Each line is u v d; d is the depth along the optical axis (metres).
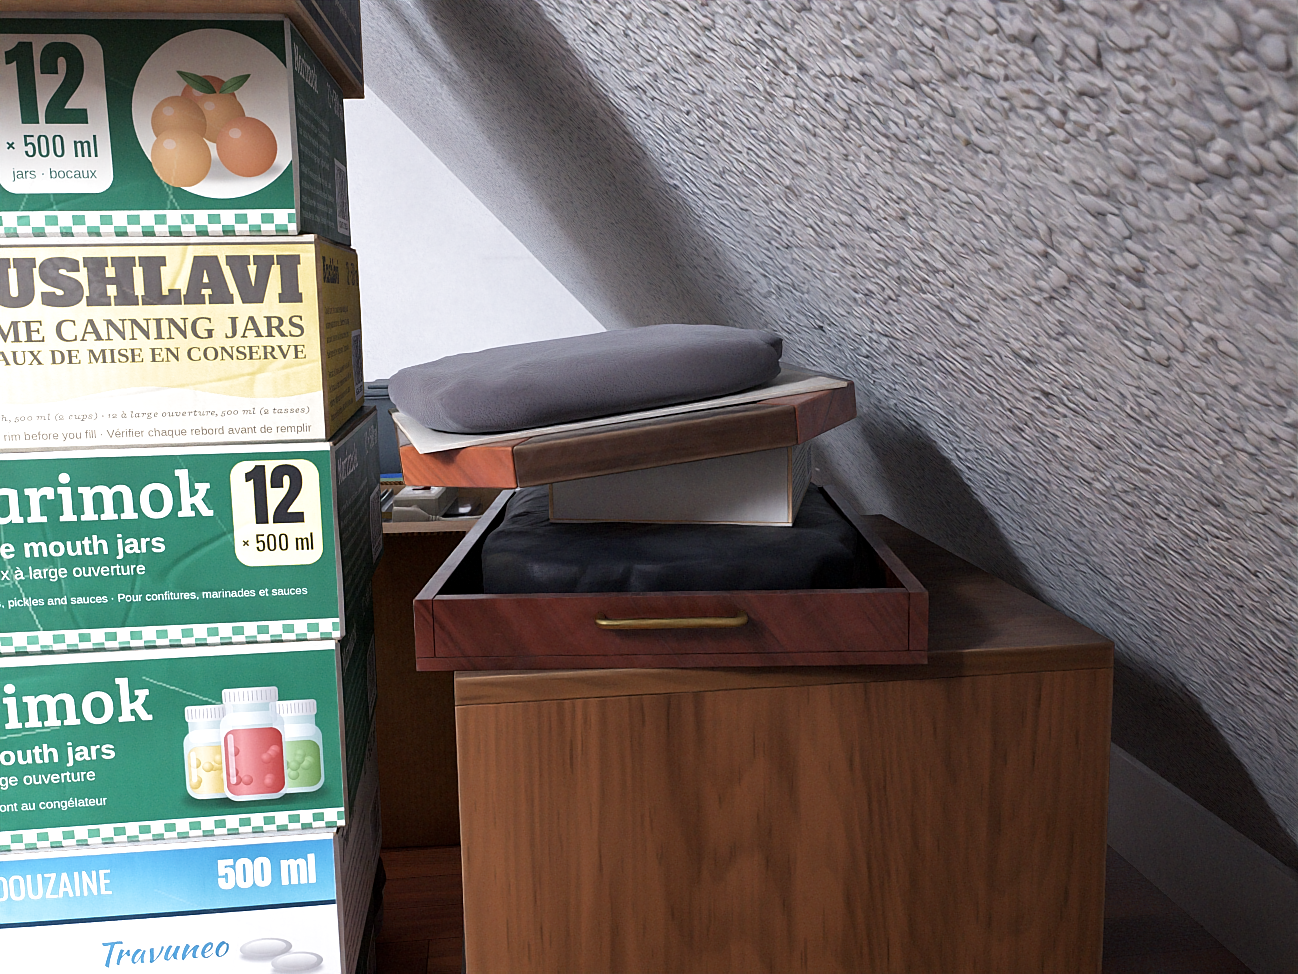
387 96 2.540
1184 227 0.340
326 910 0.851
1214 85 0.277
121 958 0.838
